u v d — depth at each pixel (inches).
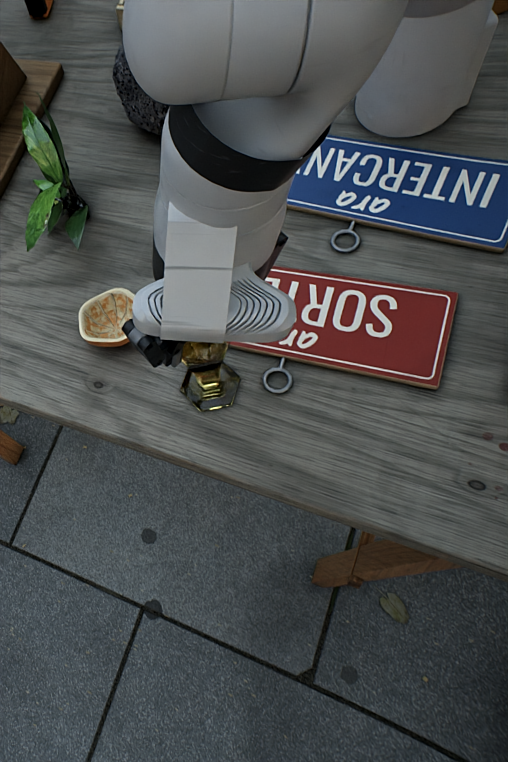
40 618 54.32
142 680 50.36
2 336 30.39
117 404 27.35
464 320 24.79
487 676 44.95
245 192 13.57
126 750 48.86
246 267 15.99
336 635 48.01
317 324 25.98
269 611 49.78
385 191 27.46
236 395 26.06
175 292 15.49
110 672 51.21
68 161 33.55
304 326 26.09
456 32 24.42
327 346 25.51
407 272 26.14
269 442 24.97
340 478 23.76
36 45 37.72
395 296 25.56
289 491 24.07
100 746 49.44
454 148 27.72
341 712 46.15
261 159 12.59
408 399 24.20
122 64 29.85
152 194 31.20
